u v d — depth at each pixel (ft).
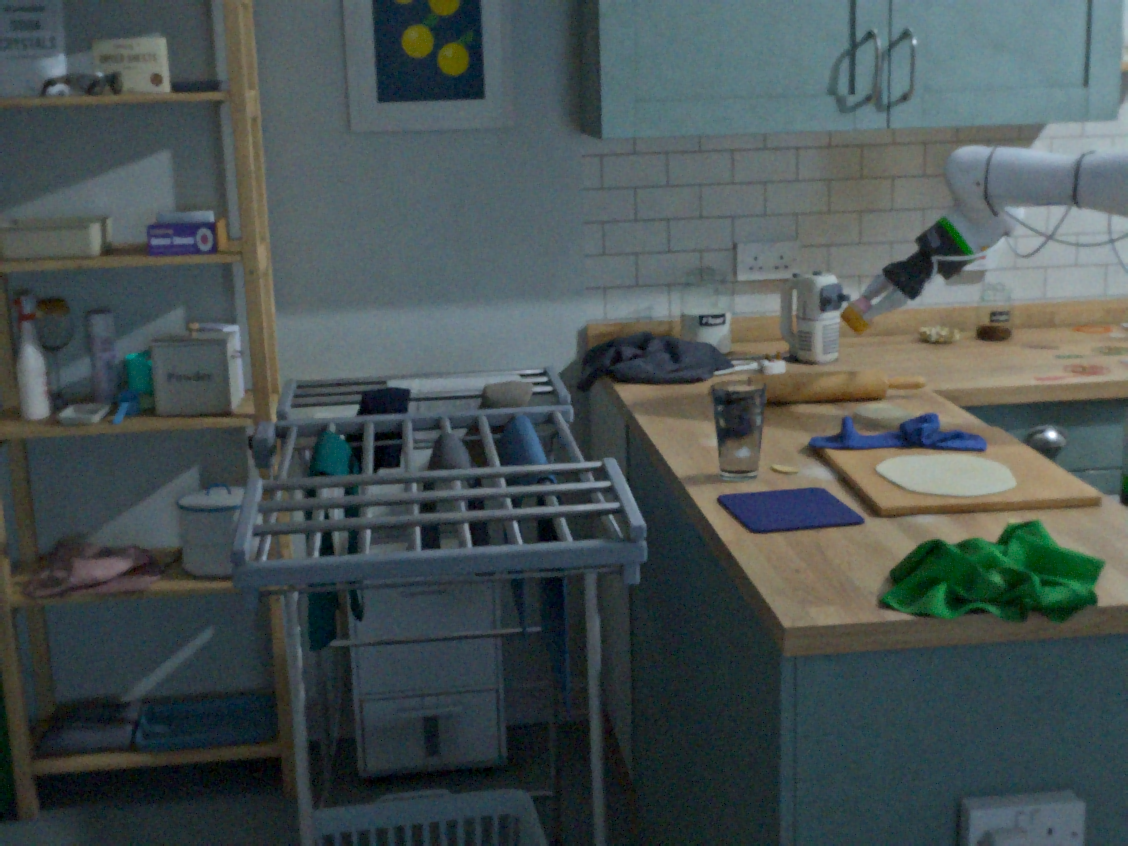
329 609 8.330
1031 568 6.450
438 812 9.152
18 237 10.314
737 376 10.661
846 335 11.982
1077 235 12.057
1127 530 7.051
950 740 6.265
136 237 11.278
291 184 11.313
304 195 11.341
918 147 11.761
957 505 7.381
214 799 11.294
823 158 11.700
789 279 11.134
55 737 11.168
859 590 6.379
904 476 7.804
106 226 10.630
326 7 11.058
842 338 11.940
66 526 11.707
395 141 11.325
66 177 11.129
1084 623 6.135
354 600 8.288
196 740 11.187
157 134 11.130
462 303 11.650
